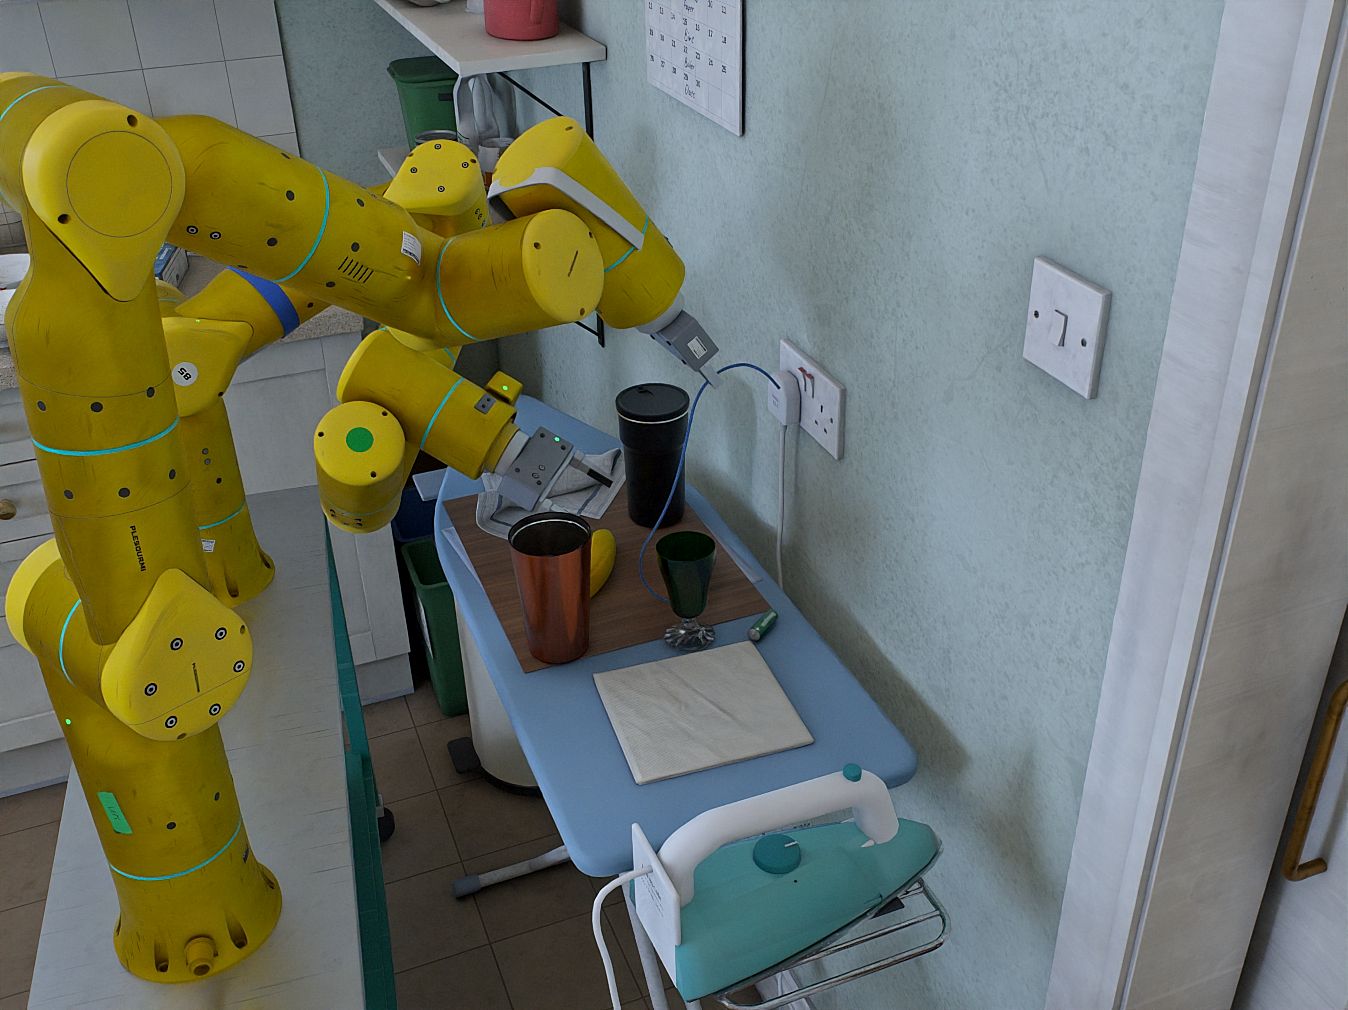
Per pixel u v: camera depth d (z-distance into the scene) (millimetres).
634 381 2112
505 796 2509
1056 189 1001
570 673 1418
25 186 864
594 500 1723
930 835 1194
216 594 1762
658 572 1579
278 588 1807
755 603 1519
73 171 850
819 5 1287
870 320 1323
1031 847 1241
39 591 1085
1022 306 1074
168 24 2482
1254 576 929
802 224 1423
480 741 2504
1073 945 1167
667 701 1367
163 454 980
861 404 1380
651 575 1574
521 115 2426
